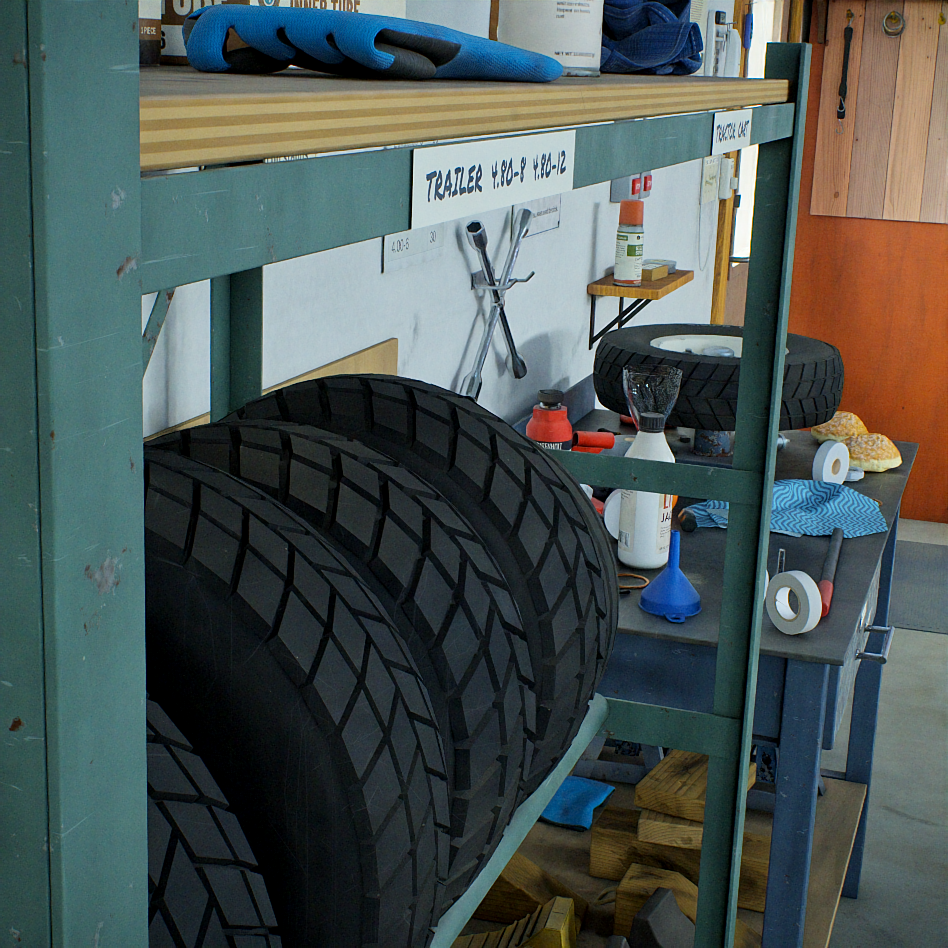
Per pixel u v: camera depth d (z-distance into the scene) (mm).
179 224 397
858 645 2154
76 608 363
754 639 1474
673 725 1549
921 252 5517
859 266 5592
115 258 361
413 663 892
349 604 846
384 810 816
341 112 499
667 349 2781
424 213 554
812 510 2447
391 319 2188
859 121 5474
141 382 379
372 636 848
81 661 368
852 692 4125
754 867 2553
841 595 2073
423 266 2281
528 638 1176
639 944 2283
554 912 2344
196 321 1668
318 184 472
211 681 814
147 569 812
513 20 1014
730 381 2536
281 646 802
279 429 1075
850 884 3099
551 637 1177
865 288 5602
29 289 340
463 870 1044
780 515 2379
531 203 2725
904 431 5667
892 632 2197
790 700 1894
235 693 810
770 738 1952
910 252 5529
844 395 5705
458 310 2446
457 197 584
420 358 2313
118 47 353
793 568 2176
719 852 1568
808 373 2569
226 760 833
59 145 336
